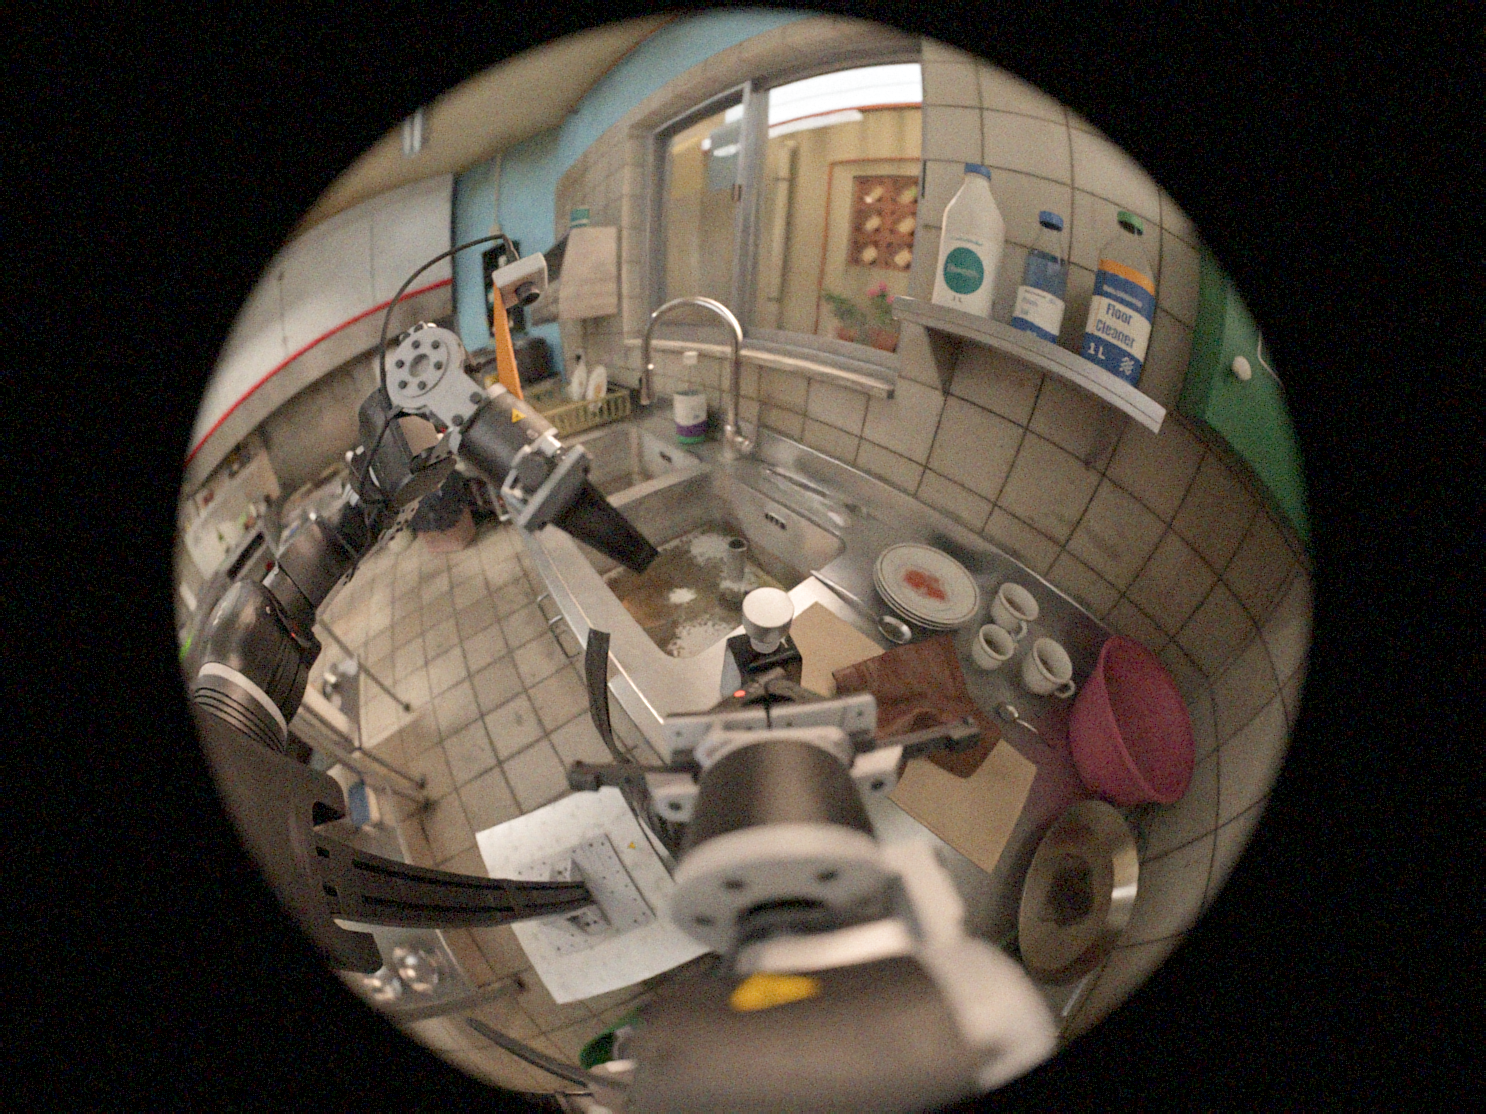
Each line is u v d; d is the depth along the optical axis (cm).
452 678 124.0
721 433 94.0
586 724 120.2
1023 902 18.0
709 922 5.6
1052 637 47.5
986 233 20.4
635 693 38.8
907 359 49.6
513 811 89.1
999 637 42.7
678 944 40.8
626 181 63.2
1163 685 26.7
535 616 157.0
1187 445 17.7
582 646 43.1
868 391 56.2
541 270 14.4
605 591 51.4
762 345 78.9
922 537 63.2
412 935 26.1
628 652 43.7
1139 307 11.3
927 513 60.1
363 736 87.6
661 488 75.0
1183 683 25.2
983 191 16.7
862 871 5.4
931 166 22.3
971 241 22.2
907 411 55.0
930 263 35.9
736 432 81.3
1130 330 14.0
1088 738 27.9
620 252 85.4
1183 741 18.4
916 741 11.9
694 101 32.4
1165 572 27.0
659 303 105.5
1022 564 48.9
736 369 71.0
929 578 54.4
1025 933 14.8
